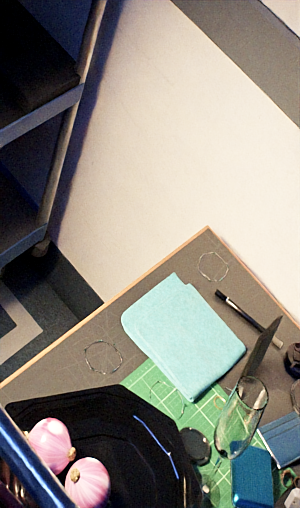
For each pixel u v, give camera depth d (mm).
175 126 2056
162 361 1756
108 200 2257
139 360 1756
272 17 1797
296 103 1816
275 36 1799
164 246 2187
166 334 1795
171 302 1846
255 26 1821
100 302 2379
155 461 1633
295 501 1631
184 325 1824
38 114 1997
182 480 1612
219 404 1754
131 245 2254
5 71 1995
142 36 2037
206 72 1959
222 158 2002
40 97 1984
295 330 1925
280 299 2018
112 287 2340
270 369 1846
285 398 1817
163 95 2051
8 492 1006
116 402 1654
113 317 1793
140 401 1664
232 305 1896
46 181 2236
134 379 1724
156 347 1769
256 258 2026
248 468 1665
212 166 2026
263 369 1840
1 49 2076
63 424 1540
